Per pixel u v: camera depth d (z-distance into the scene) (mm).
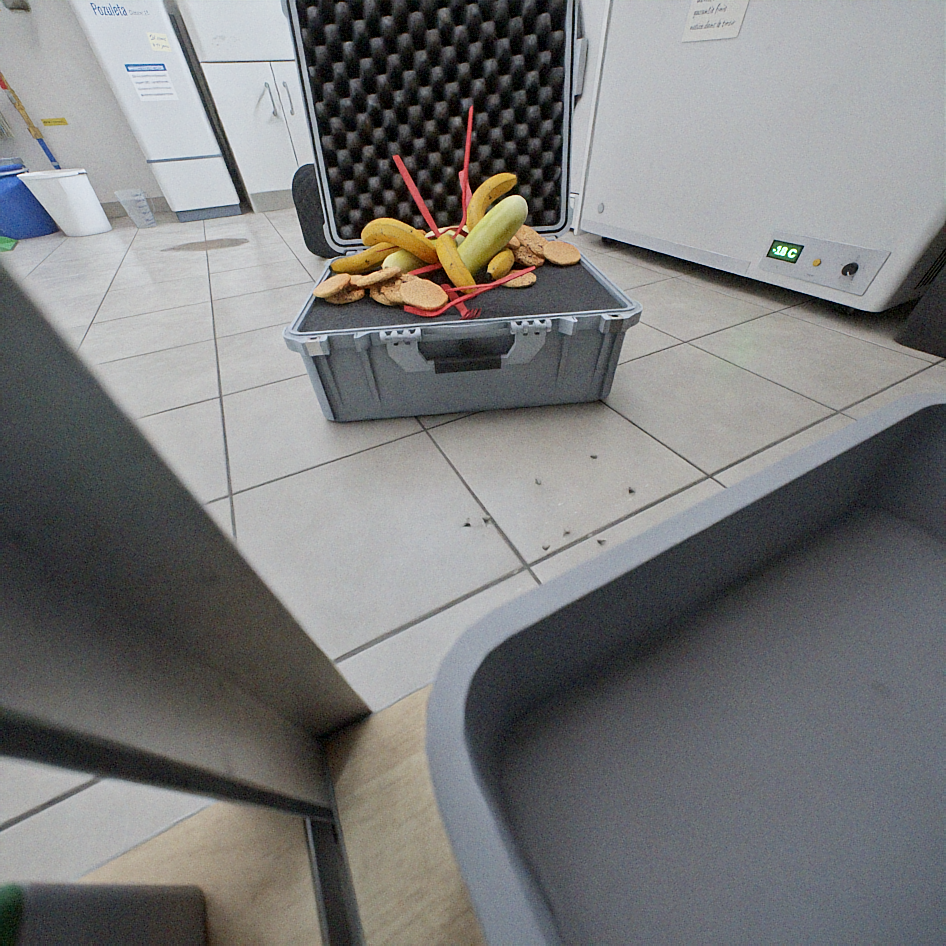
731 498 221
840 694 241
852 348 758
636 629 251
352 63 696
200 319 1016
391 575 436
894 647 259
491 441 599
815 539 323
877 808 203
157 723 108
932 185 652
